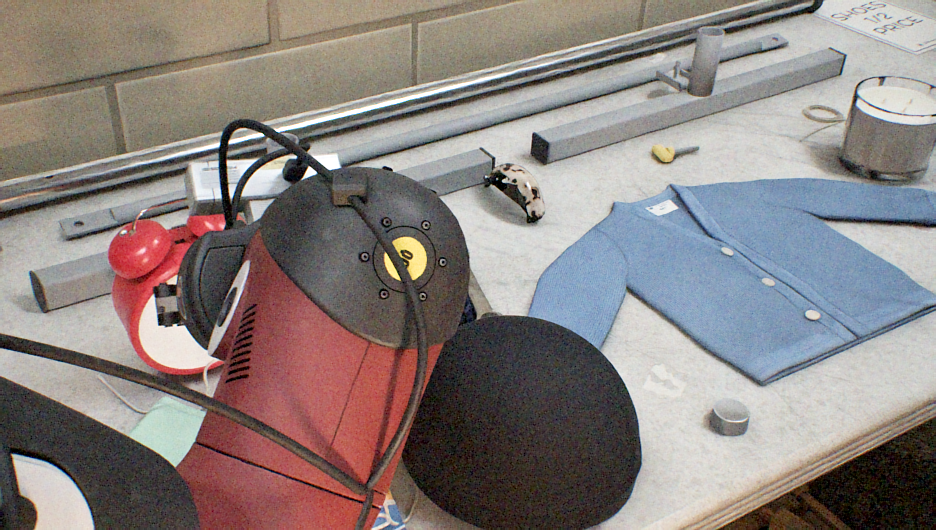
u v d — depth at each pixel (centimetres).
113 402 91.3
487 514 80.1
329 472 41.6
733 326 101.2
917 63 154.2
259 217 62.7
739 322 101.8
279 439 39.8
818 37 160.9
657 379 96.3
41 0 115.5
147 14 122.3
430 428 80.7
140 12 121.8
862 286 107.7
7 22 114.8
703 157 130.1
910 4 172.4
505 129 134.2
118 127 127.6
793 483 90.8
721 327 101.0
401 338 43.6
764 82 141.8
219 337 47.5
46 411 32.2
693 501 84.6
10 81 118.0
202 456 43.3
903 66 153.2
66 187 114.6
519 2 150.8
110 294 103.4
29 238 110.5
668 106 134.2
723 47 152.7
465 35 148.5
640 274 107.7
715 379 96.6
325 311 42.9
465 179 121.2
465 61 150.8
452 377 80.2
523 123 135.7
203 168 61.7
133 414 90.2
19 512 28.4
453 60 149.5
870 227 118.5
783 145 133.3
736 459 88.6
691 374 97.1
